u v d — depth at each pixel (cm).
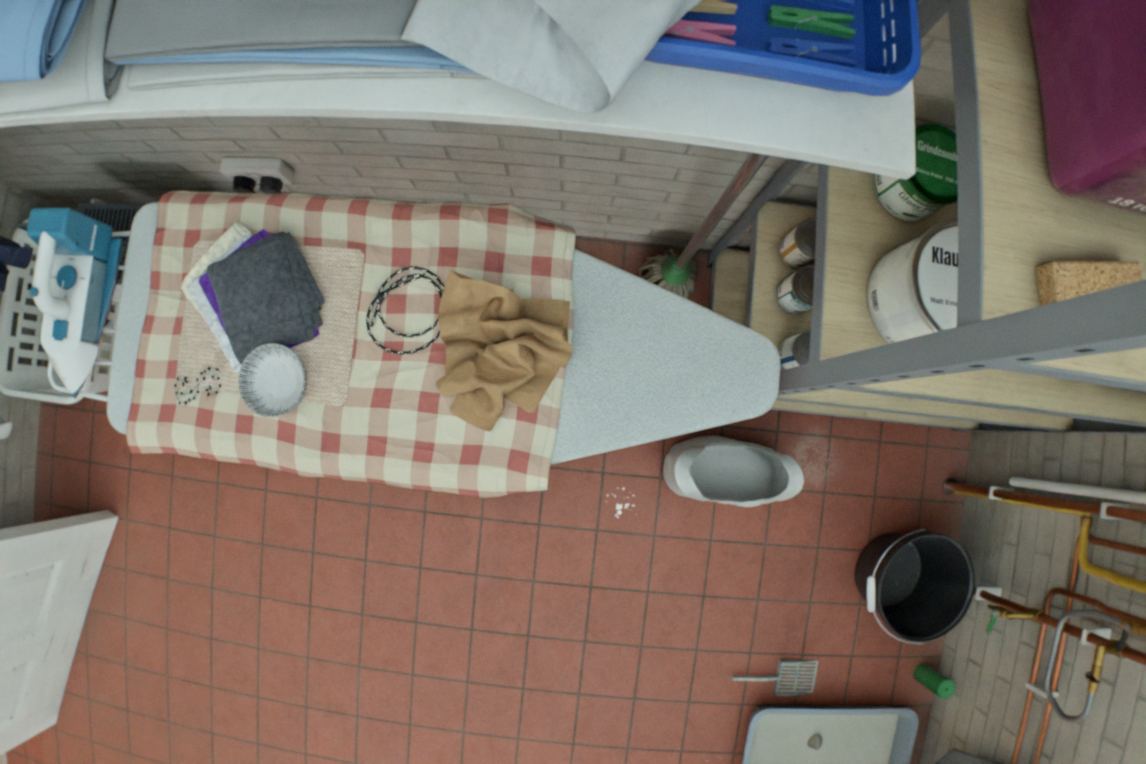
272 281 99.2
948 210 99.1
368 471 104.6
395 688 190.4
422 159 143.2
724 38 52.2
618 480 192.4
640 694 190.5
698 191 146.9
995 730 155.5
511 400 101.4
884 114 53.7
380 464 104.1
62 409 192.7
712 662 190.8
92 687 189.9
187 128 128.2
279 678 190.4
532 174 147.5
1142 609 112.9
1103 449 132.8
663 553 191.8
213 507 191.9
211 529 191.7
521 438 104.7
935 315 83.6
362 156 143.2
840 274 98.8
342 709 190.1
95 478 192.0
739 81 53.8
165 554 191.4
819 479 192.4
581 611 191.2
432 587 191.4
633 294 105.5
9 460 179.0
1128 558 119.9
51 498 191.8
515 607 191.2
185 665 190.3
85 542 176.9
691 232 178.9
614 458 192.5
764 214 141.9
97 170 155.3
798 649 190.9
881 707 187.2
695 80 53.7
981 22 56.8
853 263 98.8
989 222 56.2
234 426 104.6
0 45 43.4
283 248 100.3
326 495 192.1
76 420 192.6
